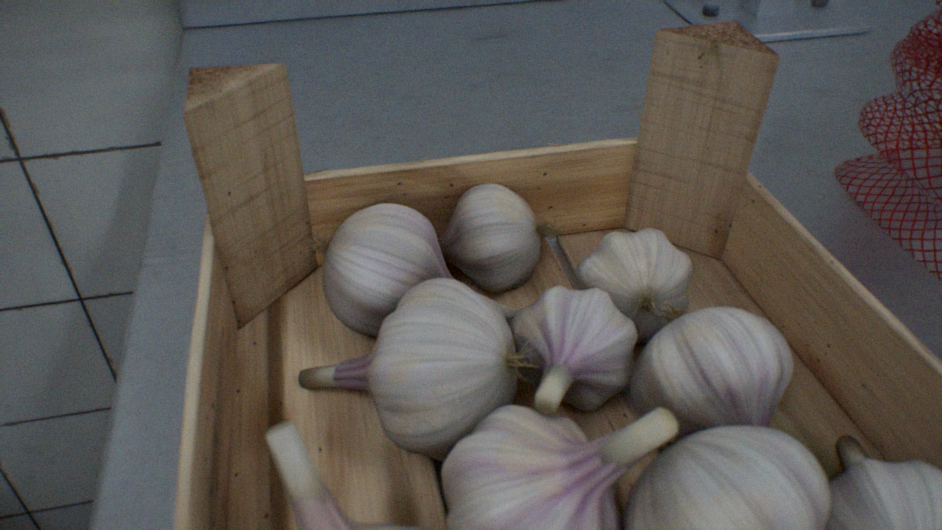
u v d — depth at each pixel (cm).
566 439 19.5
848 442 24.0
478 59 50.3
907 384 22.8
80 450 81.6
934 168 39.4
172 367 28.3
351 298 25.7
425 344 22.0
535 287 31.2
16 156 59.6
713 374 21.8
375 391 22.2
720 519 17.5
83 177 61.9
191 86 24.5
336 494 23.5
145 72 57.6
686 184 31.3
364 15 56.7
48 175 61.1
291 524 22.7
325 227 30.9
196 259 33.5
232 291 28.0
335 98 45.9
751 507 17.4
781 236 28.0
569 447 19.2
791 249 27.5
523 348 24.8
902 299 31.3
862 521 19.0
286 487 16.9
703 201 31.3
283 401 26.4
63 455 81.5
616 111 44.5
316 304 30.4
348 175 29.7
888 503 18.7
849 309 24.9
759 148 41.1
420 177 30.4
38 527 88.0
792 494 17.4
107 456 25.2
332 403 26.4
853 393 25.3
